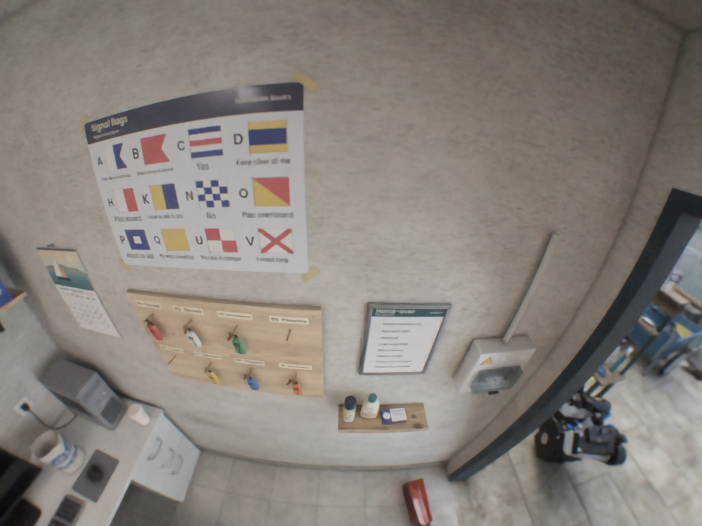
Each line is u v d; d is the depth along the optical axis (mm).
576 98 355
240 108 413
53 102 359
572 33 289
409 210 512
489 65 353
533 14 286
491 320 670
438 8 309
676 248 360
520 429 832
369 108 414
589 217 490
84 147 428
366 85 393
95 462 722
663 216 358
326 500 1244
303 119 426
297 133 439
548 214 497
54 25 269
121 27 302
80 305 711
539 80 352
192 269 603
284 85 393
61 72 326
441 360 762
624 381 1747
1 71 290
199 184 489
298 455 1309
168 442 1094
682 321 1660
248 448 1308
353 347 728
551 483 1137
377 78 385
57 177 461
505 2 284
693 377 1507
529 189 471
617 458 820
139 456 827
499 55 340
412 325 669
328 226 536
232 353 742
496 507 1093
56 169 449
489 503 1128
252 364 765
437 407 937
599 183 442
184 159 460
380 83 390
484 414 1008
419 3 307
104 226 541
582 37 288
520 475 1253
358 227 535
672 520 631
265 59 368
